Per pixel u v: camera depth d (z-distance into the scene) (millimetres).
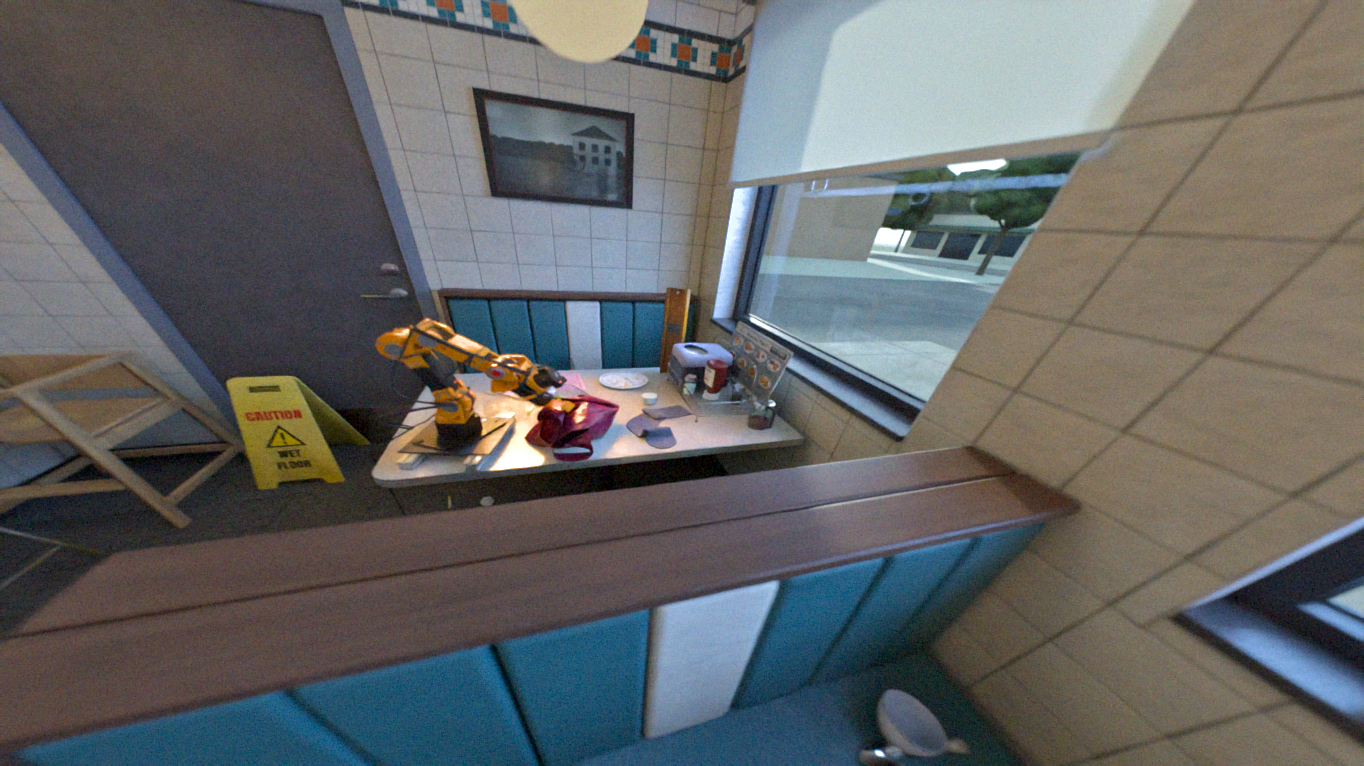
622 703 534
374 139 1336
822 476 588
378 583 370
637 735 637
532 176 1523
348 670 308
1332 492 404
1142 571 547
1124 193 523
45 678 281
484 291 1665
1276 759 456
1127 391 541
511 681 422
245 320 1578
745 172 1407
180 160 1256
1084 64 530
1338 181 383
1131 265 524
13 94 1092
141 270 1397
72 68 1092
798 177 1120
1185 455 498
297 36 1164
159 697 276
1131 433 542
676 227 1799
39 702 268
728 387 1533
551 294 1740
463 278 1690
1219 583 482
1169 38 458
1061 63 552
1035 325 635
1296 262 409
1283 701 447
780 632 548
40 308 1380
